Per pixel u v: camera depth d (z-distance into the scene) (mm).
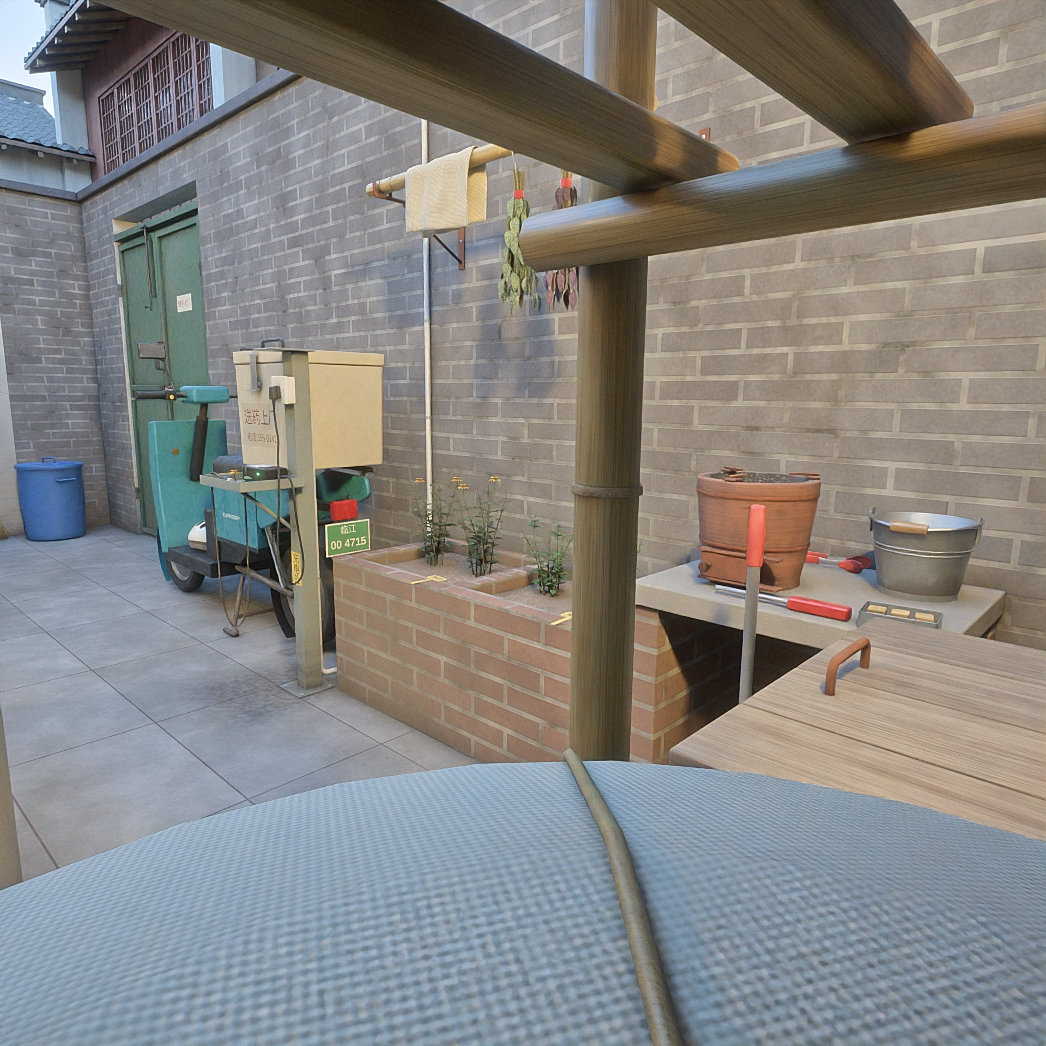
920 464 1571
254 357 2417
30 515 4744
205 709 2270
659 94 1893
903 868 193
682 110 1854
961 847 224
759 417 1810
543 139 292
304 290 3188
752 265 1776
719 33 206
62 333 5054
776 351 1760
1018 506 1456
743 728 758
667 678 1568
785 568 1451
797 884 177
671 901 170
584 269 418
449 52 240
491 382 2451
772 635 1325
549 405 2284
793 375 1738
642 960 146
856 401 1646
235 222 3544
